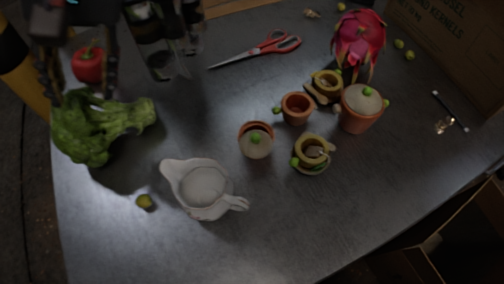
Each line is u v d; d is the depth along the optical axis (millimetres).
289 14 644
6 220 1162
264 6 664
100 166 446
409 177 421
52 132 363
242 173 436
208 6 669
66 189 424
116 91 532
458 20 453
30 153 1372
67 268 356
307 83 507
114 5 206
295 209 404
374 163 437
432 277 639
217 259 369
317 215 398
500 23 369
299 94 465
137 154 457
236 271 360
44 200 1226
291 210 403
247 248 376
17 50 655
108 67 291
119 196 418
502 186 1189
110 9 208
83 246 375
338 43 485
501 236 753
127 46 604
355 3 674
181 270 361
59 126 349
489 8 377
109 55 275
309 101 456
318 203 407
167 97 518
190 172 390
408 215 389
